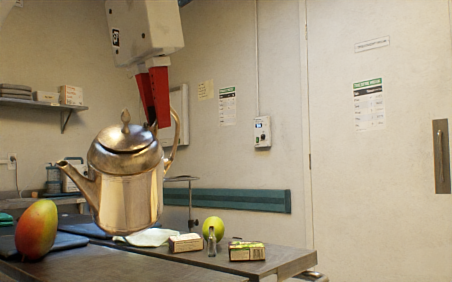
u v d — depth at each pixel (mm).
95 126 3561
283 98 2922
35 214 935
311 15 2774
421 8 2268
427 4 2244
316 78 2737
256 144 3032
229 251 876
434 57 2217
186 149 3668
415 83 2289
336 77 2634
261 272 782
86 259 954
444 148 2174
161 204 562
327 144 2670
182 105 3605
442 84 2186
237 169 3224
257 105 3066
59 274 818
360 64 2522
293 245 2843
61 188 3059
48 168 2970
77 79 3445
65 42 3371
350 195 2553
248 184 3140
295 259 887
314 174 2734
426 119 2244
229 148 3290
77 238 1116
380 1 2438
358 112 2524
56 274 818
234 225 3237
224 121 3334
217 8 3415
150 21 508
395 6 2374
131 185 500
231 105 3281
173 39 533
